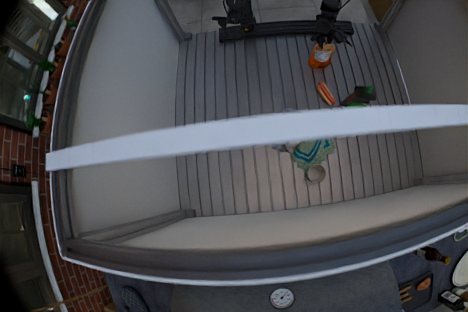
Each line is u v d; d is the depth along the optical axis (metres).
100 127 0.477
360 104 0.937
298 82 1.096
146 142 0.274
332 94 1.089
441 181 0.831
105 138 0.500
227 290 0.608
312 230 0.530
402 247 0.271
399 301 0.504
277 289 0.594
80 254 0.263
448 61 0.704
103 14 0.425
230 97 1.081
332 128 0.279
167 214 0.794
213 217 0.953
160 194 0.818
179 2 2.004
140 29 0.673
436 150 0.904
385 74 1.114
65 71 0.311
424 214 0.303
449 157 0.805
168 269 0.267
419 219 0.284
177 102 1.077
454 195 0.526
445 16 0.622
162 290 0.763
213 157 1.038
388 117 0.282
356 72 1.111
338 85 1.097
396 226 0.284
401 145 1.056
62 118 0.296
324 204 1.010
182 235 0.579
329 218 0.652
